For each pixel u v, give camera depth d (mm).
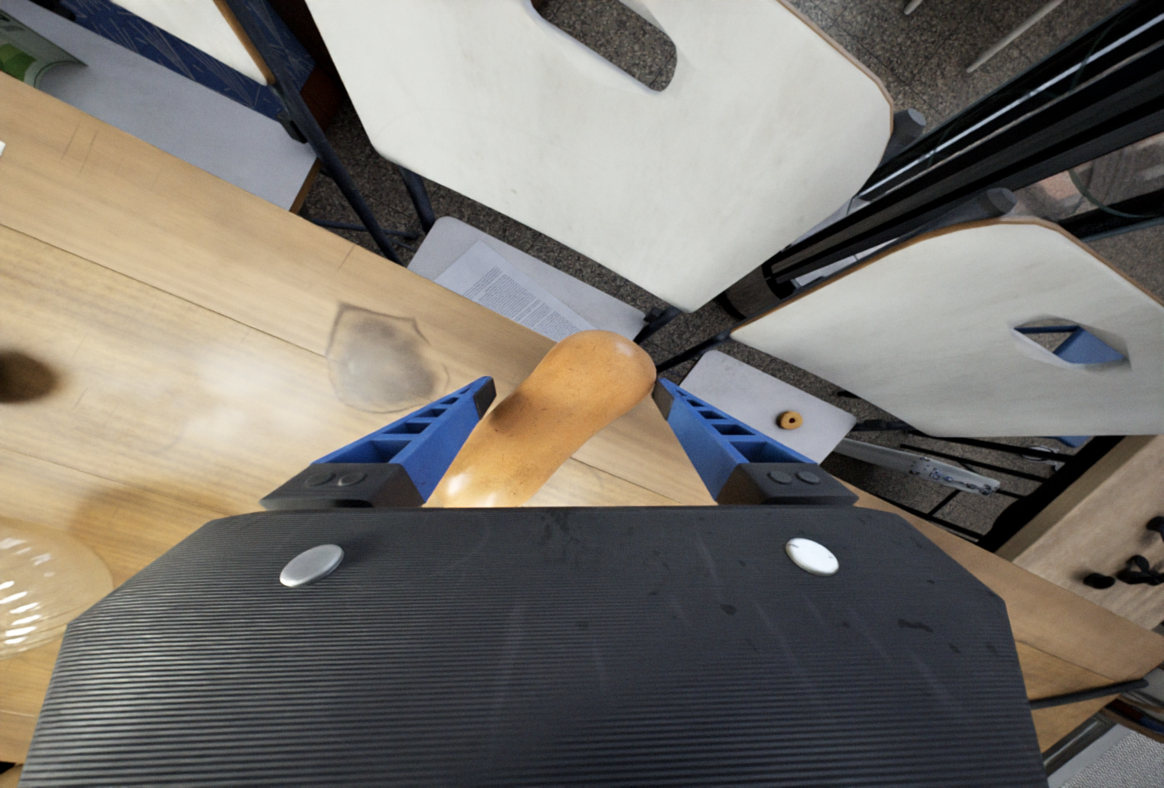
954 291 217
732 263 260
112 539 191
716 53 150
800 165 178
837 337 304
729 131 177
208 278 163
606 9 915
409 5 173
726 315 1174
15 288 156
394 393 187
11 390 167
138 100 322
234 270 164
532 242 1046
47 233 152
